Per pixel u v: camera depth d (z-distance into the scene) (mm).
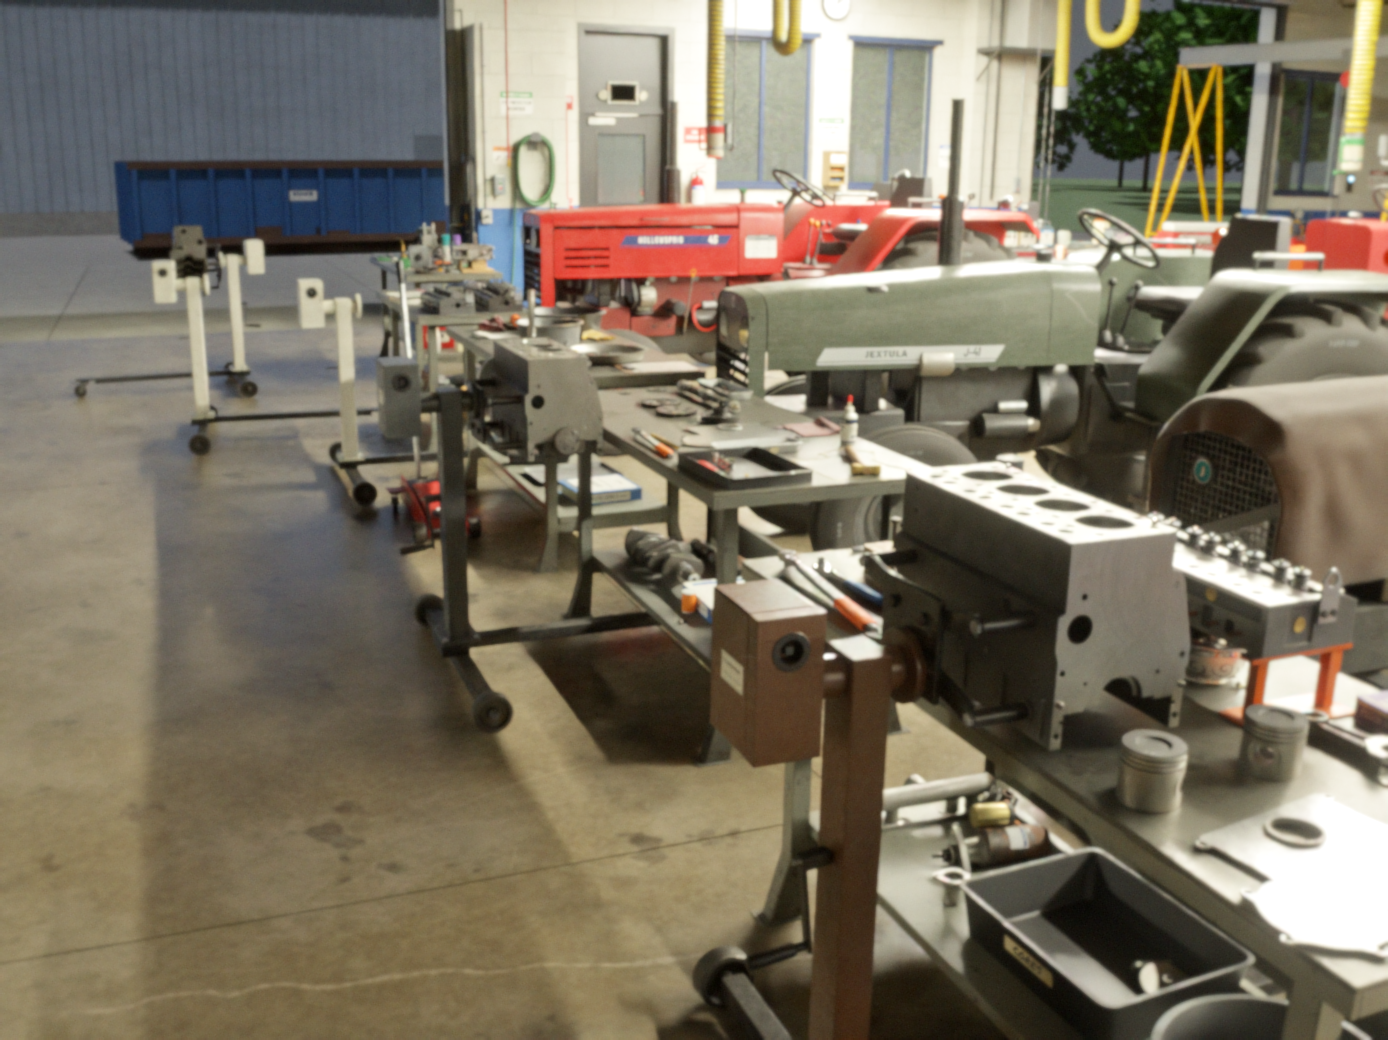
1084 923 2619
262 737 3971
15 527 6128
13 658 4543
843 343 5178
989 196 15001
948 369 5300
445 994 2766
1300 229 16745
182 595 5225
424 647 4721
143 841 3353
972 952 2528
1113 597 1918
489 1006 2730
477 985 2799
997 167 14975
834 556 2984
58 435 8124
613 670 4538
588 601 5056
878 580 2182
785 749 1948
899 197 8843
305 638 4787
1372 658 3190
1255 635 2076
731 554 3696
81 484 6935
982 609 2071
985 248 8065
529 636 4522
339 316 6759
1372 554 3008
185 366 10770
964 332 5288
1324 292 5469
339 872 3232
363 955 2896
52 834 3373
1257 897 1595
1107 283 6098
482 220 12636
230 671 4471
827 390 5438
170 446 7851
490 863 3289
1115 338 5670
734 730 1991
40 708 4139
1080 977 2443
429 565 5656
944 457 4957
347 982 2798
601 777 3757
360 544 5942
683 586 4531
